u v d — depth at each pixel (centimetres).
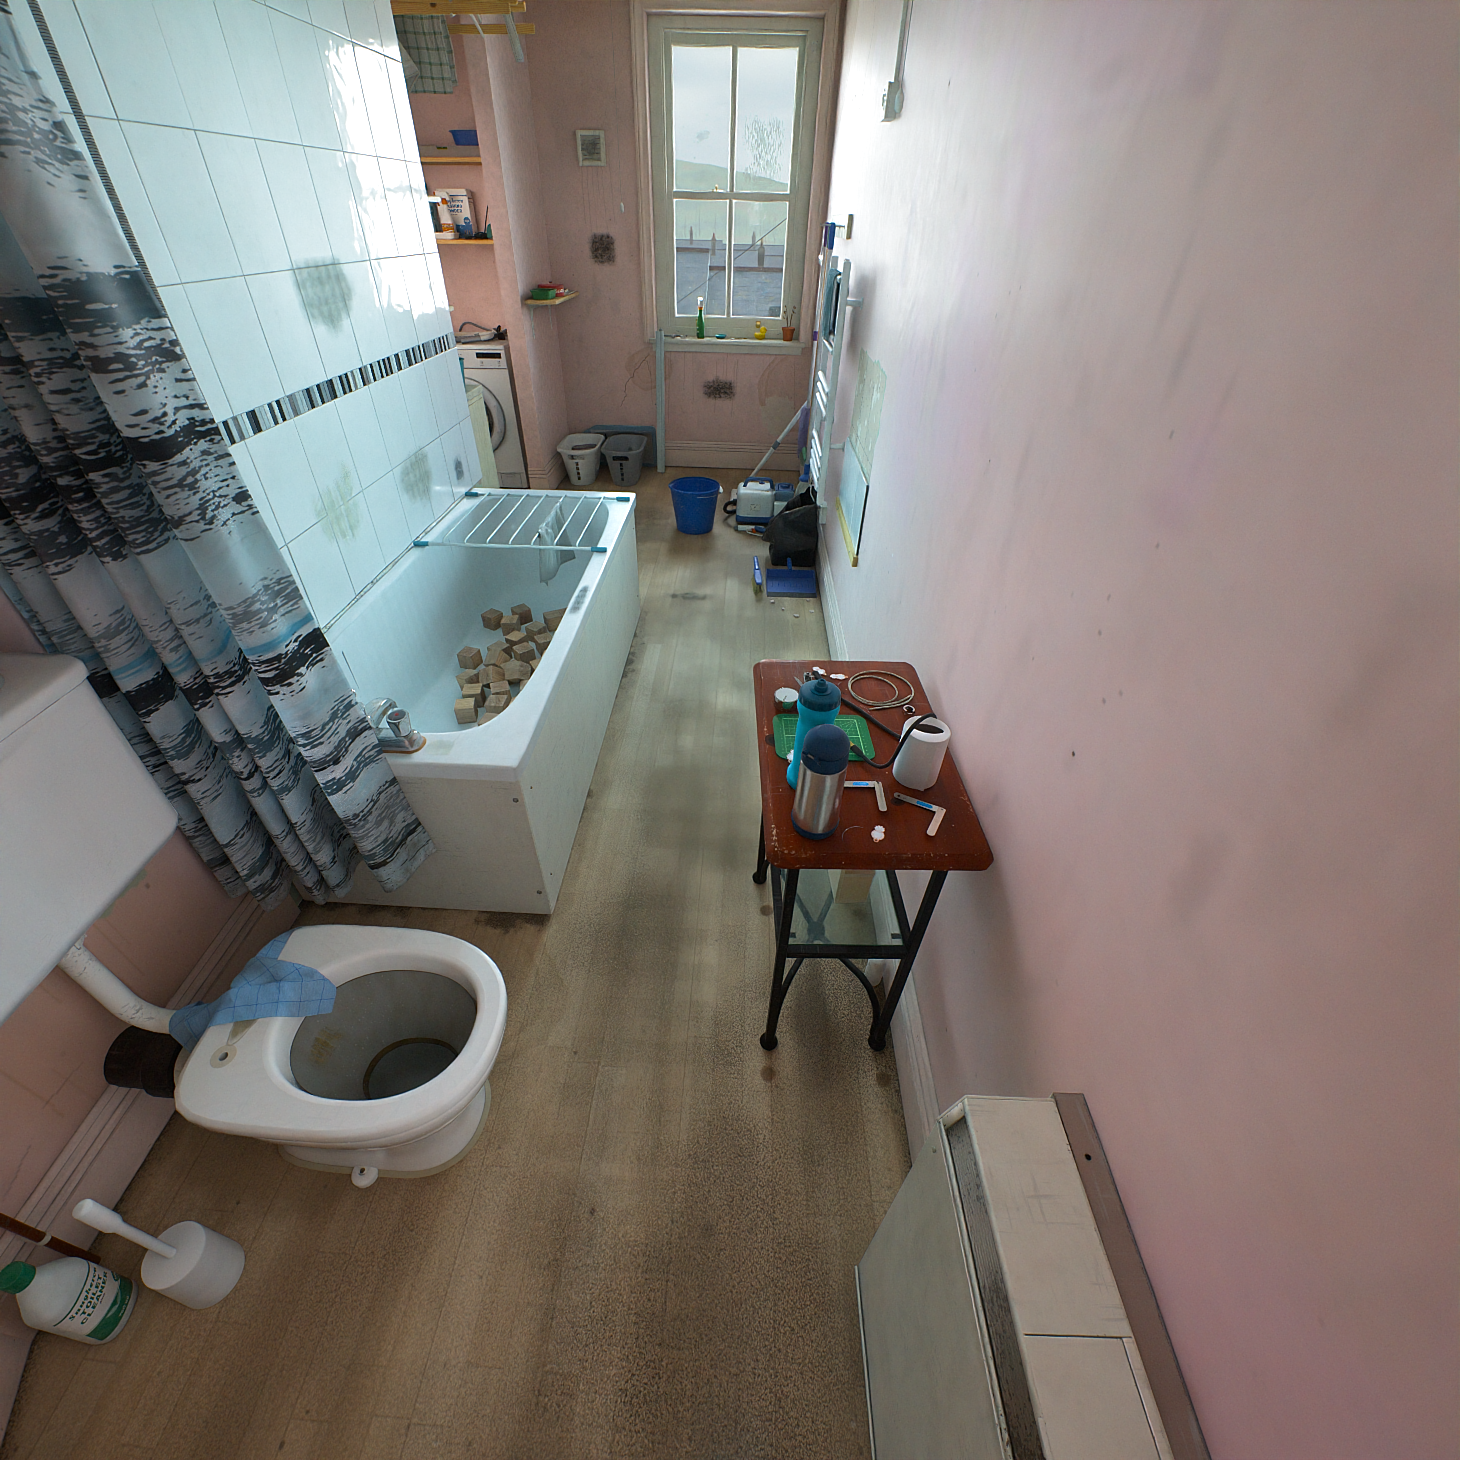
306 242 162.7
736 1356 106.3
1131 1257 60.8
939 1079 121.7
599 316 423.9
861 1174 127.8
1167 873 60.7
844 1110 137.2
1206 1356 51.8
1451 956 35.7
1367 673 41.7
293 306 159.6
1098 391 76.2
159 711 109.3
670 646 282.4
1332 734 44.1
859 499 229.8
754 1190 125.3
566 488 439.7
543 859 163.8
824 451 278.6
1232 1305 49.6
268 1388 101.2
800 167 379.1
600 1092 139.0
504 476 427.1
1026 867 90.2
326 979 115.8
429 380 231.2
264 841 137.4
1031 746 90.4
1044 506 89.3
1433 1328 35.0
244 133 139.8
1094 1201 64.5
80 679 93.2
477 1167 127.3
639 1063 144.0
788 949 123.7
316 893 139.4
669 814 204.1
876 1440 93.5
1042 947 84.5
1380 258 41.3
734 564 349.5
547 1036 148.3
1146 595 65.8
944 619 131.7
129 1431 96.4
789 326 426.7
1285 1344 44.5
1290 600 48.0
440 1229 119.1
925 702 129.7
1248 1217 48.7
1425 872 37.4
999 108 110.2
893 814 105.2
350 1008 122.6
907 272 174.3
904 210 180.2
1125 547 69.7
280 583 108.2
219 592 96.7
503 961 162.9
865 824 103.4
